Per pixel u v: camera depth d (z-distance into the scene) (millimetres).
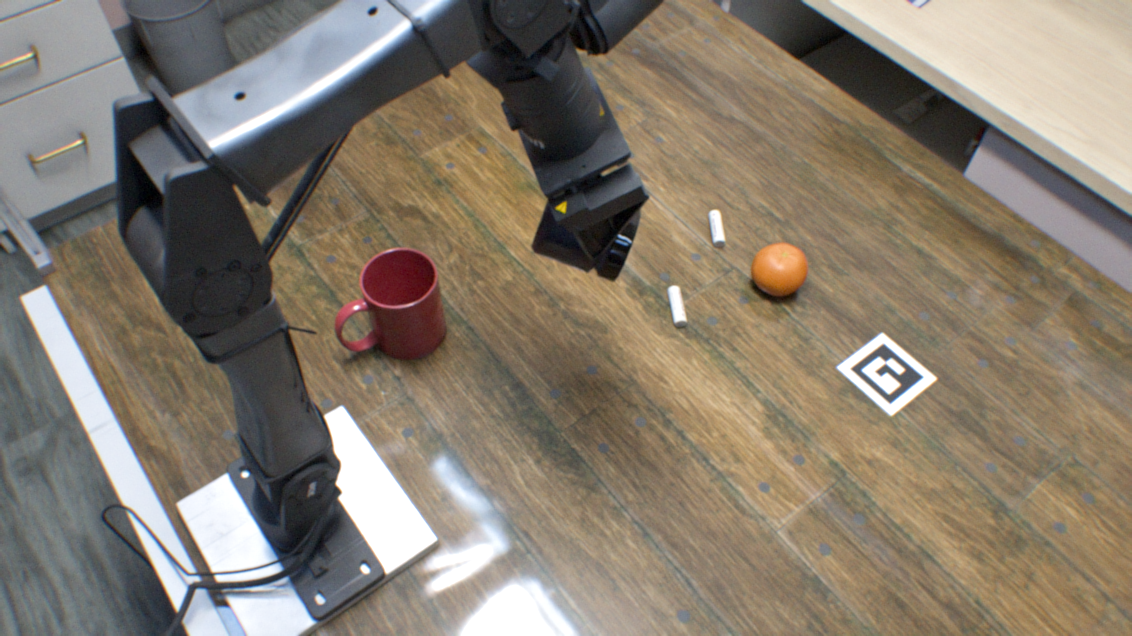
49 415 1825
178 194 450
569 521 848
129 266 1034
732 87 1236
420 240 1061
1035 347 974
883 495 867
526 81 583
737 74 1253
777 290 987
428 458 887
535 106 604
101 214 2165
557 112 612
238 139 463
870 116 1202
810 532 843
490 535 839
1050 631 788
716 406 926
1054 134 1110
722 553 830
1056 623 792
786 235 1070
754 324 990
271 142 475
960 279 1031
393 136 1170
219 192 465
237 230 491
